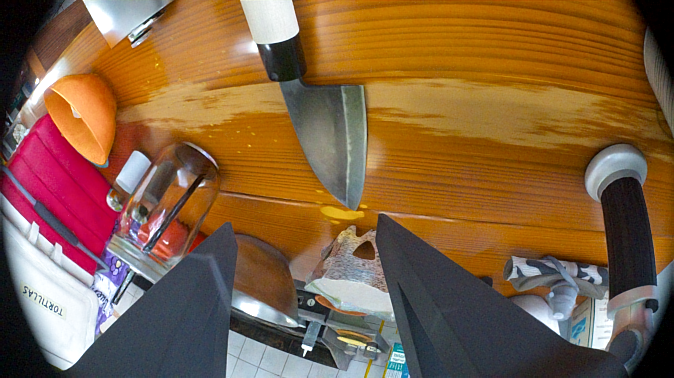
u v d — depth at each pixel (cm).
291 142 25.5
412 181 24.8
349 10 14.9
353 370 192.3
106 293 55.6
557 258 26.9
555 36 11.7
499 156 19.7
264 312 53.2
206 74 21.7
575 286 23.4
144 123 30.3
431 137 20.5
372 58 17.0
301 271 52.4
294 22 15.2
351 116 20.6
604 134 14.5
